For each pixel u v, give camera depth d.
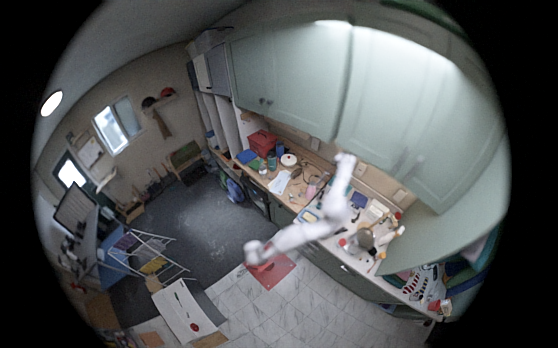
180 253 1.479
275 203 1.248
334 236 0.810
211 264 1.419
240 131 1.306
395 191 0.764
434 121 0.222
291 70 0.538
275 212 1.432
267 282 1.268
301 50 0.431
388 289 0.452
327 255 0.883
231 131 1.708
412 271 0.456
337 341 0.576
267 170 1.264
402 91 0.281
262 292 1.188
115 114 1.154
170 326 0.502
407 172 0.409
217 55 0.798
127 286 0.834
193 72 1.318
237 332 0.786
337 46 0.318
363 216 0.878
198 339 0.607
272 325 0.874
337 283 1.169
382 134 0.444
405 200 0.709
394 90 0.305
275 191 1.096
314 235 0.459
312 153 1.261
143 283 1.000
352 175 1.046
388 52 0.228
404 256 0.414
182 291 0.878
